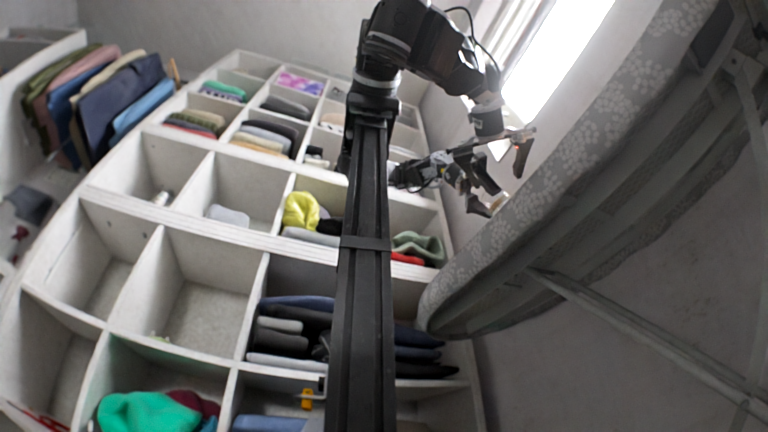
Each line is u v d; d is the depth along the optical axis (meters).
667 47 0.196
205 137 1.029
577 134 0.315
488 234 0.449
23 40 0.719
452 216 1.316
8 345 0.304
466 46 0.367
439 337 0.779
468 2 1.717
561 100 0.798
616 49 0.602
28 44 0.750
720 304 0.276
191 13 1.675
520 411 0.631
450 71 0.351
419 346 0.821
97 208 0.672
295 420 0.561
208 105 1.265
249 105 1.306
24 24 0.890
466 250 0.502
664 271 0.408
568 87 0.775
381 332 0.253
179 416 0.448
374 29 0.291
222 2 1.654
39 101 0.706
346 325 0.253
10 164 0.708
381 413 0.201
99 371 0.422
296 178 1.115
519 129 0.473
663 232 0.405
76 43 0.954
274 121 1.351
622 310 0.360
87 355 0.608
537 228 0.468
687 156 0.315
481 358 0.857
